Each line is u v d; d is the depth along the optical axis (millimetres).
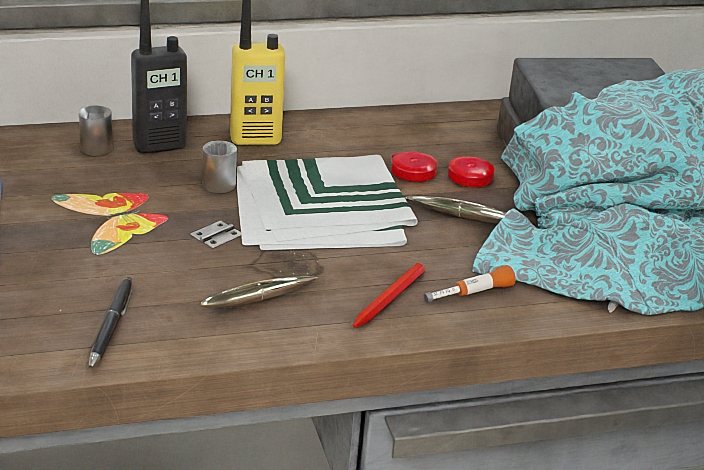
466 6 1591
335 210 1358
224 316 1188
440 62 1594
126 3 1478
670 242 1288
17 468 1752
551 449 1319
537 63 1484
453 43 1585
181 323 1174
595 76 1464
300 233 1315
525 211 1392
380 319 1202
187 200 1364
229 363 1128
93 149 1428
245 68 1425
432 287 1253
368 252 1300
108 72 1489
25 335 1143
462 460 1294
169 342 1148
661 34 1656
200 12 1506
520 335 1194
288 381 1140
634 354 1232
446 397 1242
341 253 1295
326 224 1332
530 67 1473
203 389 1120
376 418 1236
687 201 1319
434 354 1167
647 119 1329
